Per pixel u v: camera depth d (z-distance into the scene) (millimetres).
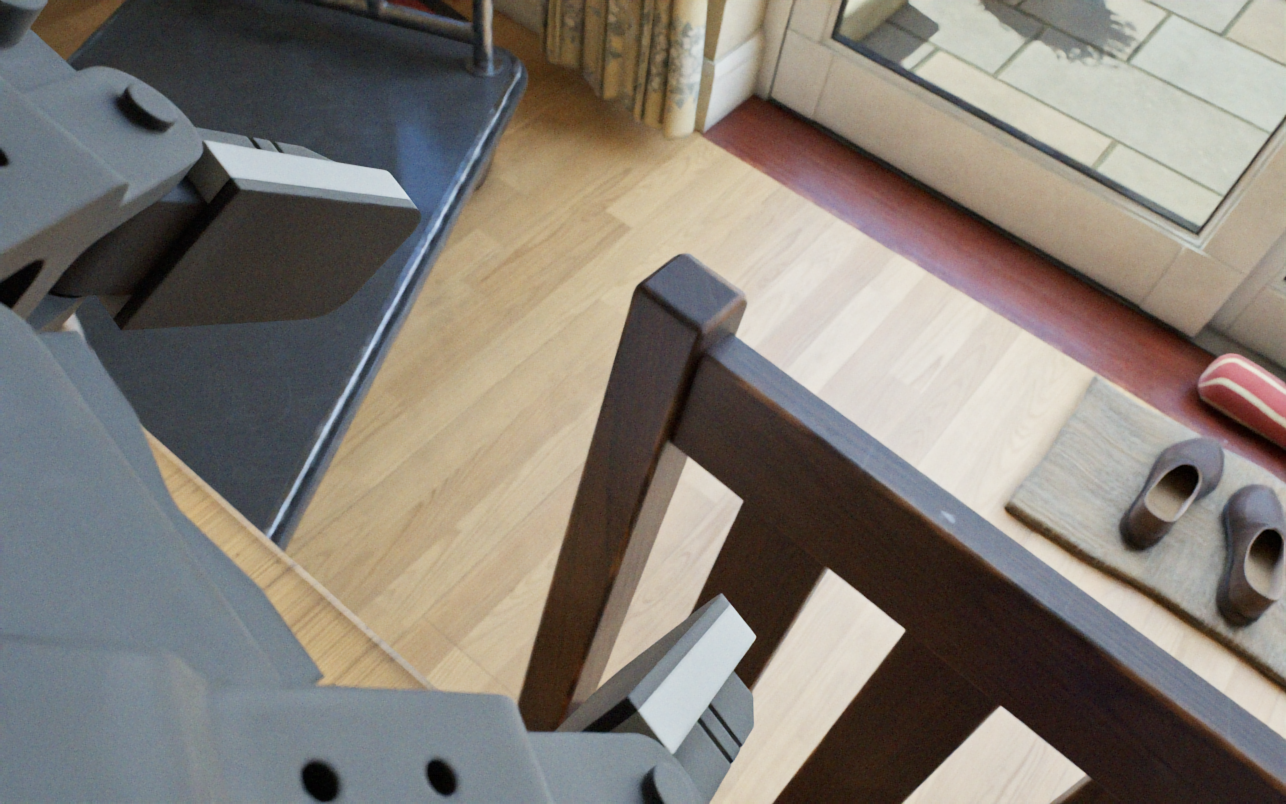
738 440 492
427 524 1518
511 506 1550
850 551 478
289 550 1471
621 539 581
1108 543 1601
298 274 129
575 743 84
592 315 1786
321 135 1554
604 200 1956
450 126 1596
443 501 1543
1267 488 1652
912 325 1850
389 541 1495
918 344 1825
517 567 1492
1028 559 435
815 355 1785
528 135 2042
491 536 1517
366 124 1578
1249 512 1612
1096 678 419
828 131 2138
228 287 120
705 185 2010
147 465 72
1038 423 1748
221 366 1289
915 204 2033
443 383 1669
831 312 1848
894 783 547
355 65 1658
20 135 74
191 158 100
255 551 642
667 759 93
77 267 102
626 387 516
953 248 1971
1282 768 391
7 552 59
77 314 1313
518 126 2055
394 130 1577
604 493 571
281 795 54
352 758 59
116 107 96
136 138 95
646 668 109
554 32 2018
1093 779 446
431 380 1670
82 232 81
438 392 1658
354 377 1301
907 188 2059
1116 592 1571
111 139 92
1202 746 401
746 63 2075
